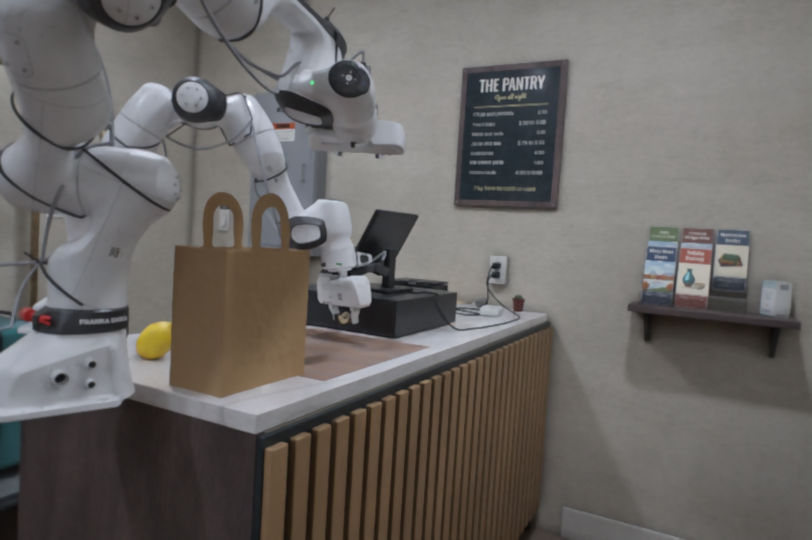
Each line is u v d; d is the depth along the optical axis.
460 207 2.543
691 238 2.107
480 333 1.749
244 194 3.132
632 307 2.068
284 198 1.543
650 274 2.111
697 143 2.103
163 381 1.015
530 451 2.187
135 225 0.885
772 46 1.989
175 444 0.956
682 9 2.117
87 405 0.837
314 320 1.681
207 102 1.326
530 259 2.401
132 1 0.658
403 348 1.439
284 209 1.050
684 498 2.147
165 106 1.370
